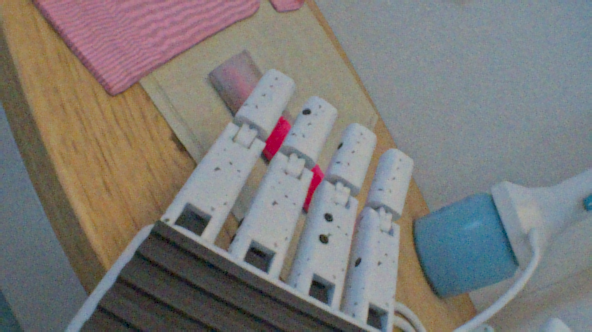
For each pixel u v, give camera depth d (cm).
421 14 39.7
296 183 11.8
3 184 12.8
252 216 10.2
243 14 24.1
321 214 11.6
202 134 16.1
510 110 38.1
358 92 40.5
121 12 14.3
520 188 30.6
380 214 13.3
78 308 12.2
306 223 12.0
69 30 11.7
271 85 13.3
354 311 10.0
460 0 37.3
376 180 14.2
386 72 43.3
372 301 10.3
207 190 9.8
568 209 27.5
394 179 14.0
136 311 5.2
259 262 9.6
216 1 21.8
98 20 13.1
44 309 14.2
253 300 6.9
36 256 12.9
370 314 10.4
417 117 43.1
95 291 6.0
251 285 7.2
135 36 14.5
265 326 6.7
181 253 7.0
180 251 7.0
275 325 6.7
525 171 38.9
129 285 5.6
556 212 27.9
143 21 15.3
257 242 9.7
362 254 11.6
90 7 12.9
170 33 16.6
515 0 34.6
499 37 36.6
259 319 6.6
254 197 11.3
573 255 38.2
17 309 16.5
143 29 15.1
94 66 12.2
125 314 5.1
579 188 27.2
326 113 13.9
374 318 10.3
